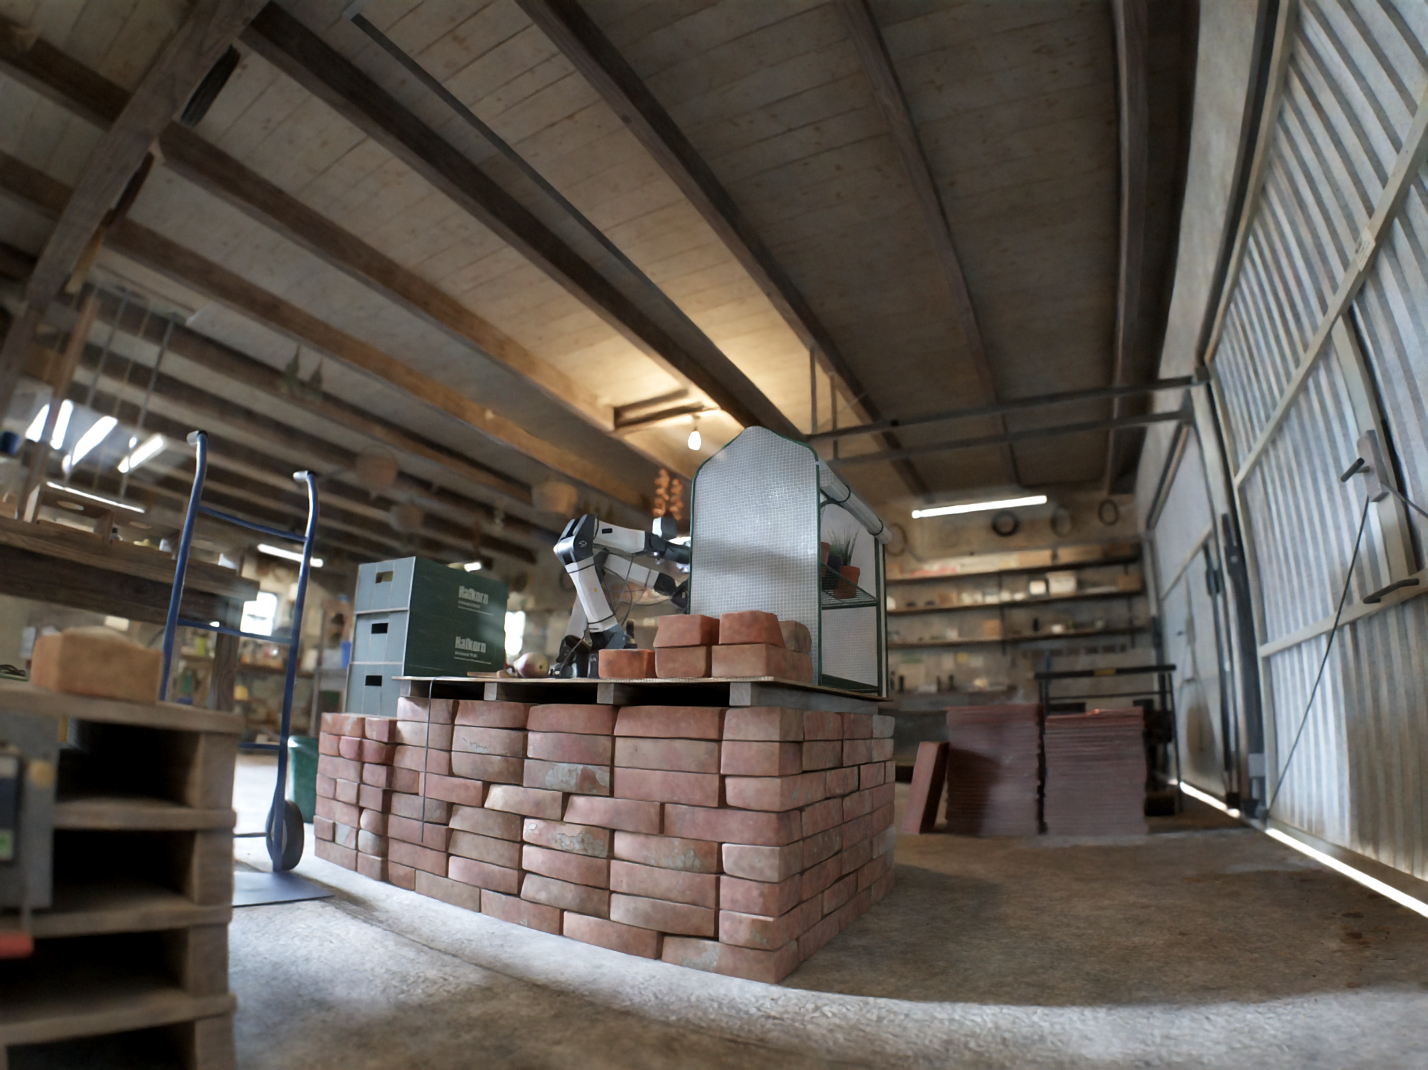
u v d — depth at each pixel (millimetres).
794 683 1318
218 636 1793
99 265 2902
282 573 8692
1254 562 2379
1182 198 2390
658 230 3067
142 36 1678
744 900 1172
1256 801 2231
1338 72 1013
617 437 5006
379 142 2224
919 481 6002
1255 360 2103
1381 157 966
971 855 2318
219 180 2310
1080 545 5333
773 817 1186
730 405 4650
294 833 1554
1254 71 1315
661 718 1339
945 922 1475
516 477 6339
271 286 3306
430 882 1543
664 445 5501
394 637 1868
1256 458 2168
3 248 2508
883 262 3243
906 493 6539
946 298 3501
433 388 4468
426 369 4331
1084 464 5613
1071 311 3497
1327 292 1399
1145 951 1117
